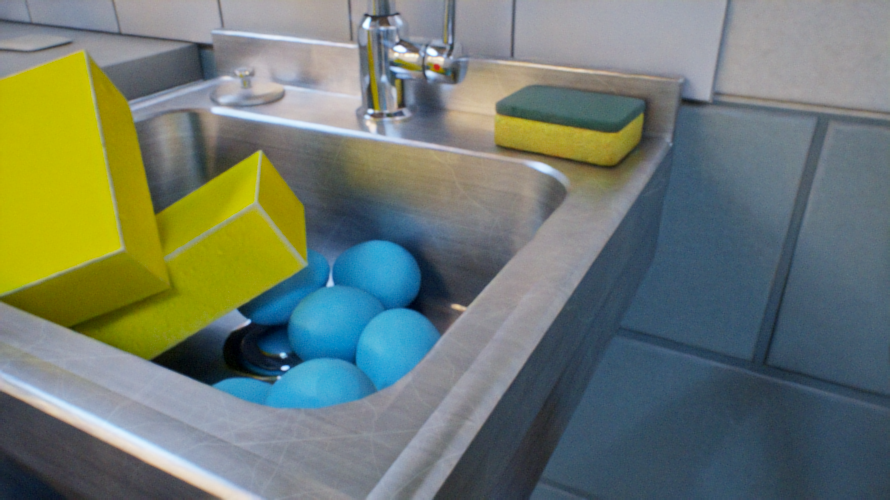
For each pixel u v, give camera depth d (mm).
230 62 679
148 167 593
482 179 495
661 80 489
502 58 545
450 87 573
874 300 508
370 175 541
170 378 267
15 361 275
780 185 504
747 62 479
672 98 491
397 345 419
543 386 312
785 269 533
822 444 580
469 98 569
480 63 551
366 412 248
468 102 571
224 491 217
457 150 498
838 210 493
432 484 217
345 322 451
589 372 417
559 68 522
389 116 548
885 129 459
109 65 630
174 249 440
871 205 481
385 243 524
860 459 569
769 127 491
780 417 587
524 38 539
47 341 290
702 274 564
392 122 549
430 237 535
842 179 483
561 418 373
